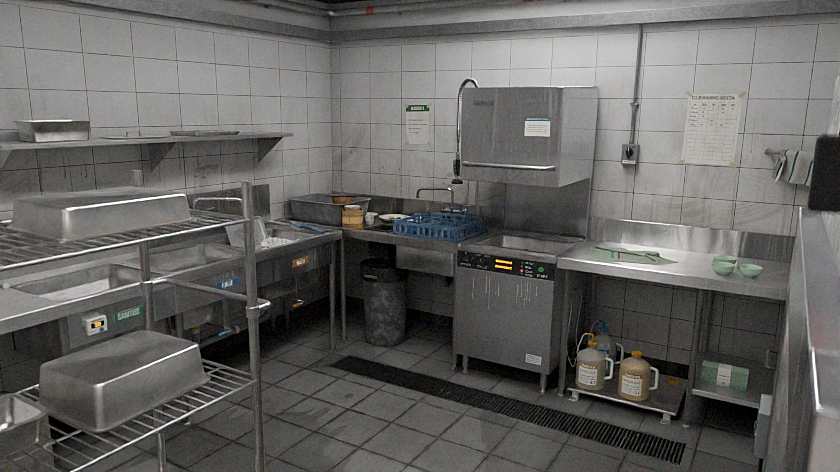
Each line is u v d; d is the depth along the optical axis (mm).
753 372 3558
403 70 4706
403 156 4841
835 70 3329
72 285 3234
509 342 3798
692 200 3812
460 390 3856
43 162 3187
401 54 4691
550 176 3482
